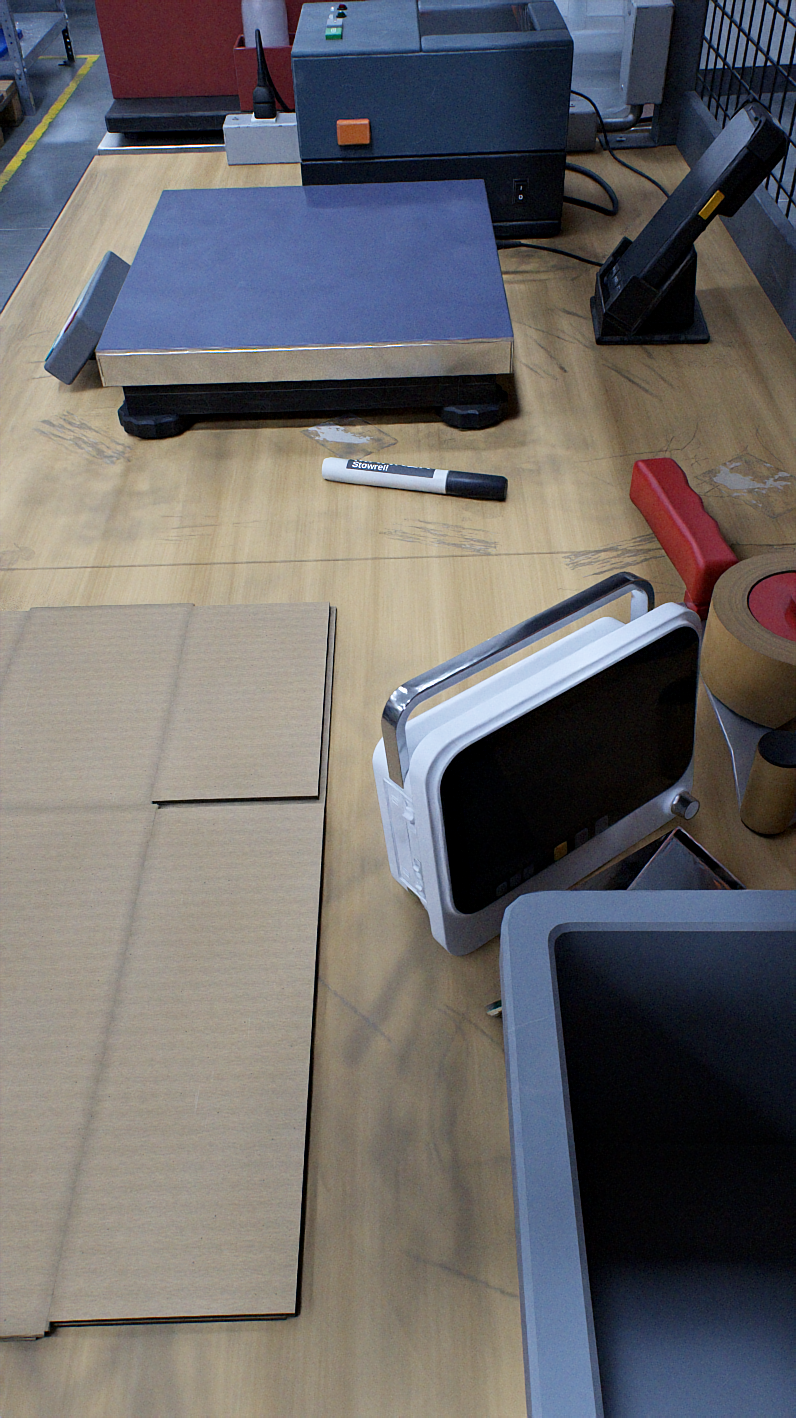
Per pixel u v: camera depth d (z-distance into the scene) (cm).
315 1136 45.6
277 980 50.3
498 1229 42.7
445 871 47.5
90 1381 39.5
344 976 51.2
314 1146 45.3
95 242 121.0
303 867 55.1
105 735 62.6
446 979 50.9
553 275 110.6
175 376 84.9
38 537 79.0
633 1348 39.1
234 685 65.4
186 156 142.0
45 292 111.3
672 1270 40.9
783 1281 40.5
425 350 83.6
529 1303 26.7
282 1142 44.7
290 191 107.9
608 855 55.2
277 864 55.3
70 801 59.0
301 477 84.0
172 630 69.5
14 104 463.7
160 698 64.8
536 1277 27.0
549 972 33.3
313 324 85.6
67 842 56.8
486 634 69.4
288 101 144.5
